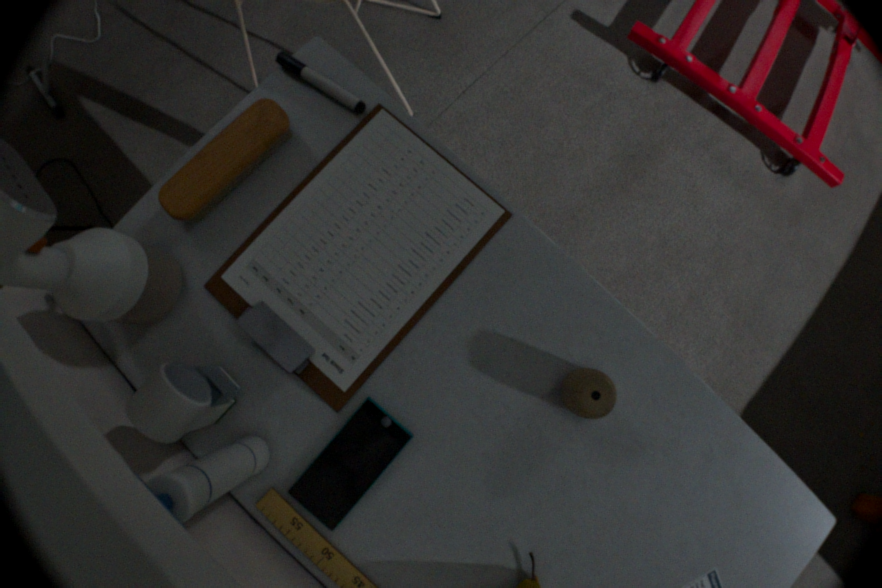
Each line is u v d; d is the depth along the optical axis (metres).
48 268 0.344
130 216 0.526
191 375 0.403
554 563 0.487
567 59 1.401
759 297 1.312
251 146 0.502
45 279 0.344
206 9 1.392
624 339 0.525
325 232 0.528
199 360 0.505
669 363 0.523
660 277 1.310
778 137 1.271
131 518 0.096
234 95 1.348
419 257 0.527
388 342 0.512
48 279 0.347
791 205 1.360
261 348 0.510
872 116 1.431
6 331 0.106
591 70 1.399
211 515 0.433
